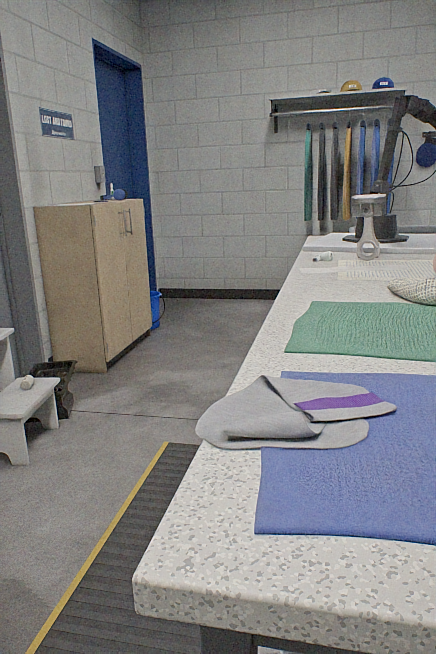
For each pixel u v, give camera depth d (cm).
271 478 40.9
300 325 82.2
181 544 34.4
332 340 74.6
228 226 485.2
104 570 156.1
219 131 463.3
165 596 31.4
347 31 418.8
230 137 462.6
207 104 459.3
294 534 34.8
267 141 456.3
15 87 281.6
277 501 38.0
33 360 316.4
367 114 432.1
